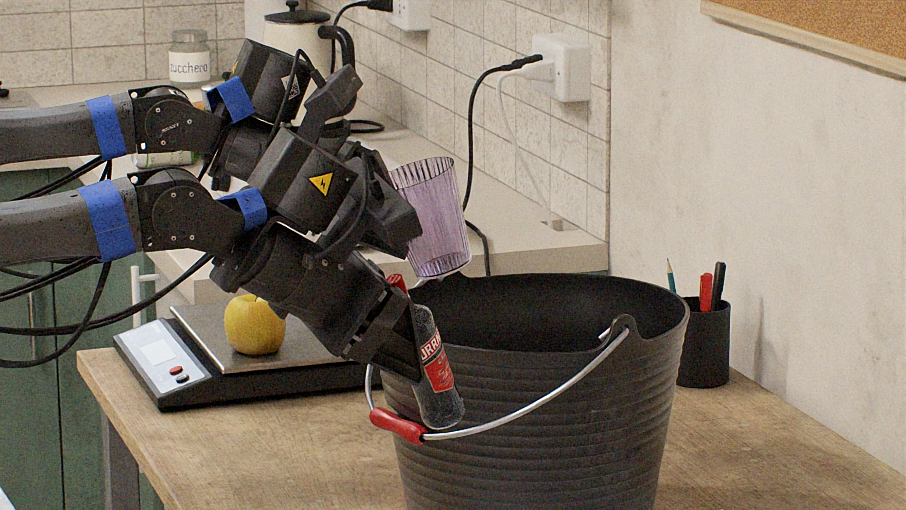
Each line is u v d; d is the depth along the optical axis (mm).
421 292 2494
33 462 4233
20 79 4640
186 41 4595
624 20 3234
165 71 4734
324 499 2490
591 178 3383
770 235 2857
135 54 4706
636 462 2311
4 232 1807
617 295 2500
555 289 2533
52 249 1821
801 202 2770
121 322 3919
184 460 2617
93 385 2938
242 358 2822
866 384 2655
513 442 2255
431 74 4052
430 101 4070
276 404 2816
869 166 2604
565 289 2530
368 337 1925
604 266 3361
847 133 2647
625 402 2268
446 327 2514
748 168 2900
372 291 1904
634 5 3196
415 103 4154
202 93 3803
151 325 3030
